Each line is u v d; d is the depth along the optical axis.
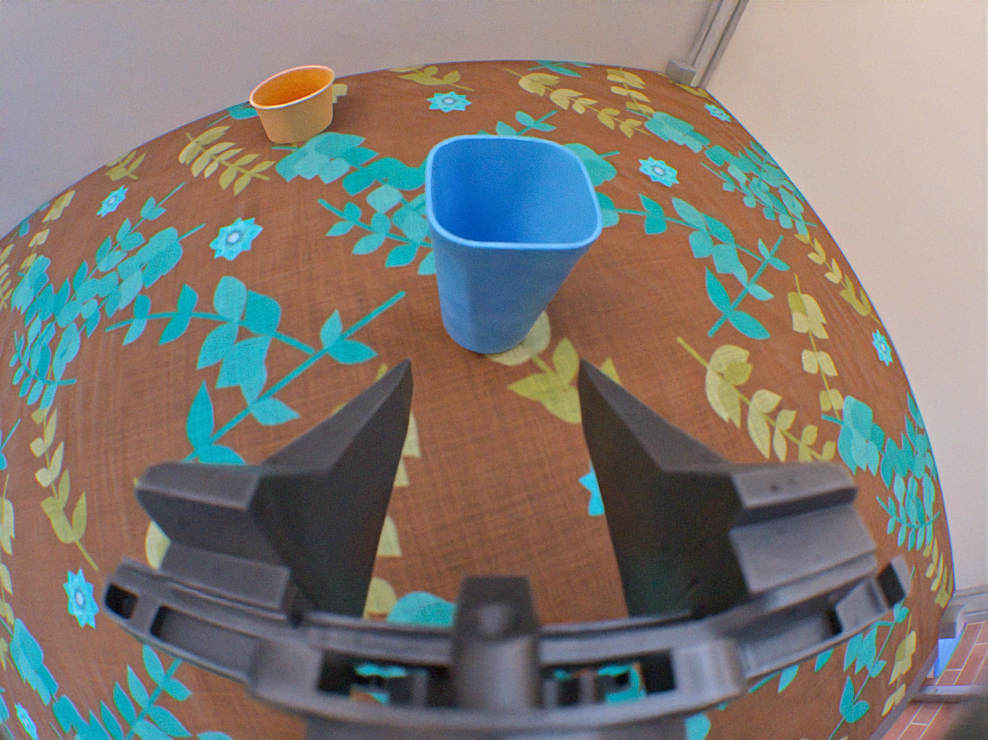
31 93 0.117
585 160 0.306
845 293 0.303
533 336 0.233
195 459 0.179
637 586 0.085
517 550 0.187
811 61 0.259
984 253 0.154
